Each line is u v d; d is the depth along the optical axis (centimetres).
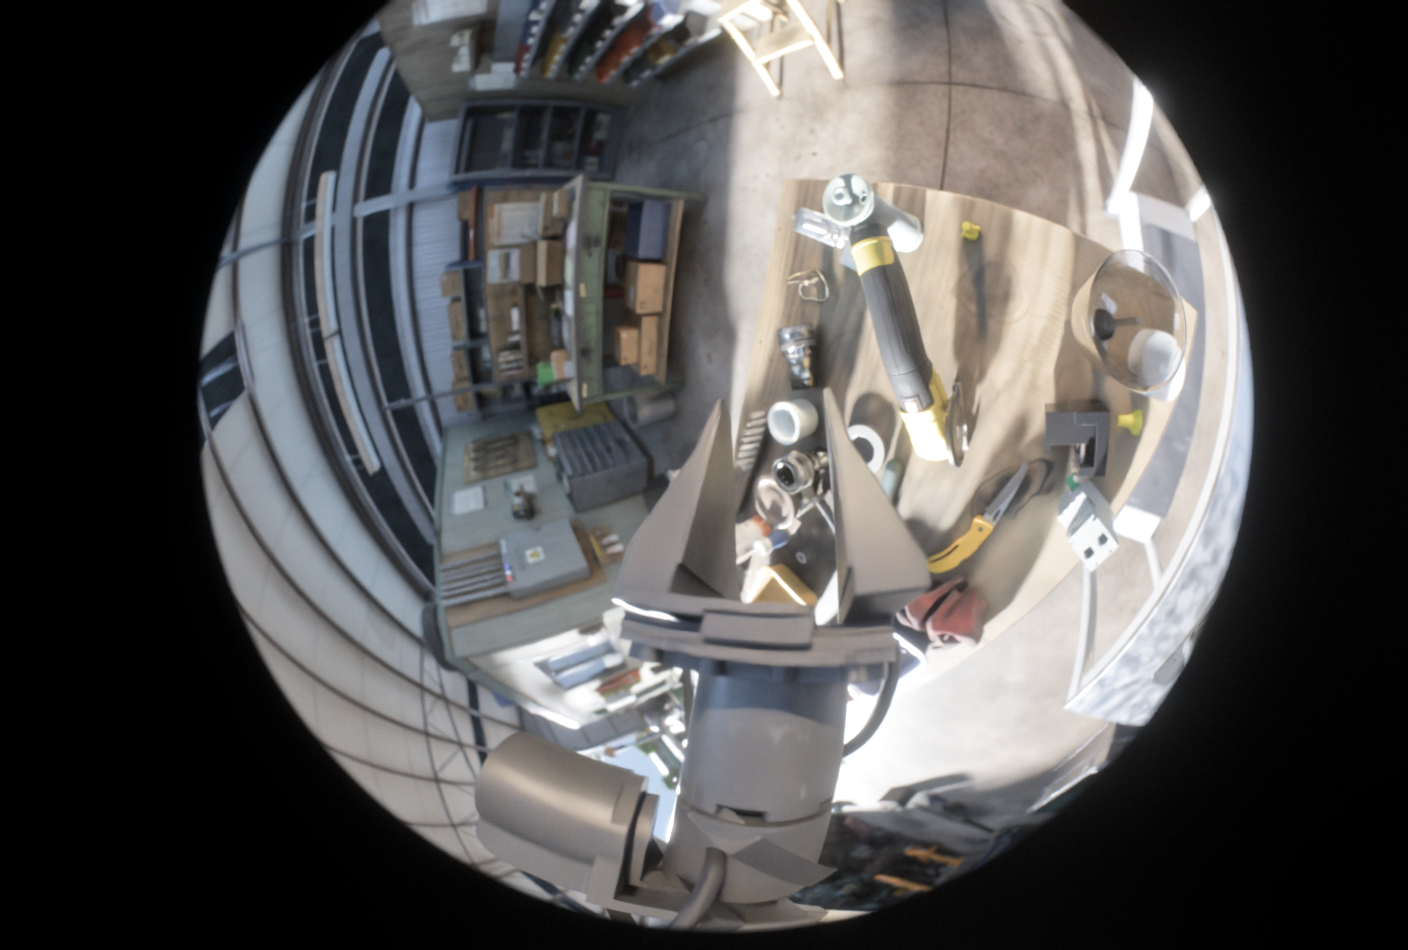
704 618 7.5
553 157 307.7
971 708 84.5
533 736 6.4
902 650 37.4
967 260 26.1
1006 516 26.6
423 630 158.1
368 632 199.2
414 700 211.7
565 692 259.3
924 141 79.0
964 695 90.3
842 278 39.8
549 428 366.9
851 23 69.2
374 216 184.9
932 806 74.1
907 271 32.3
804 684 7.1
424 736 163.2
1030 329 22.3
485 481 311.1
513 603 200.2
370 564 285.0
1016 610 24.2
